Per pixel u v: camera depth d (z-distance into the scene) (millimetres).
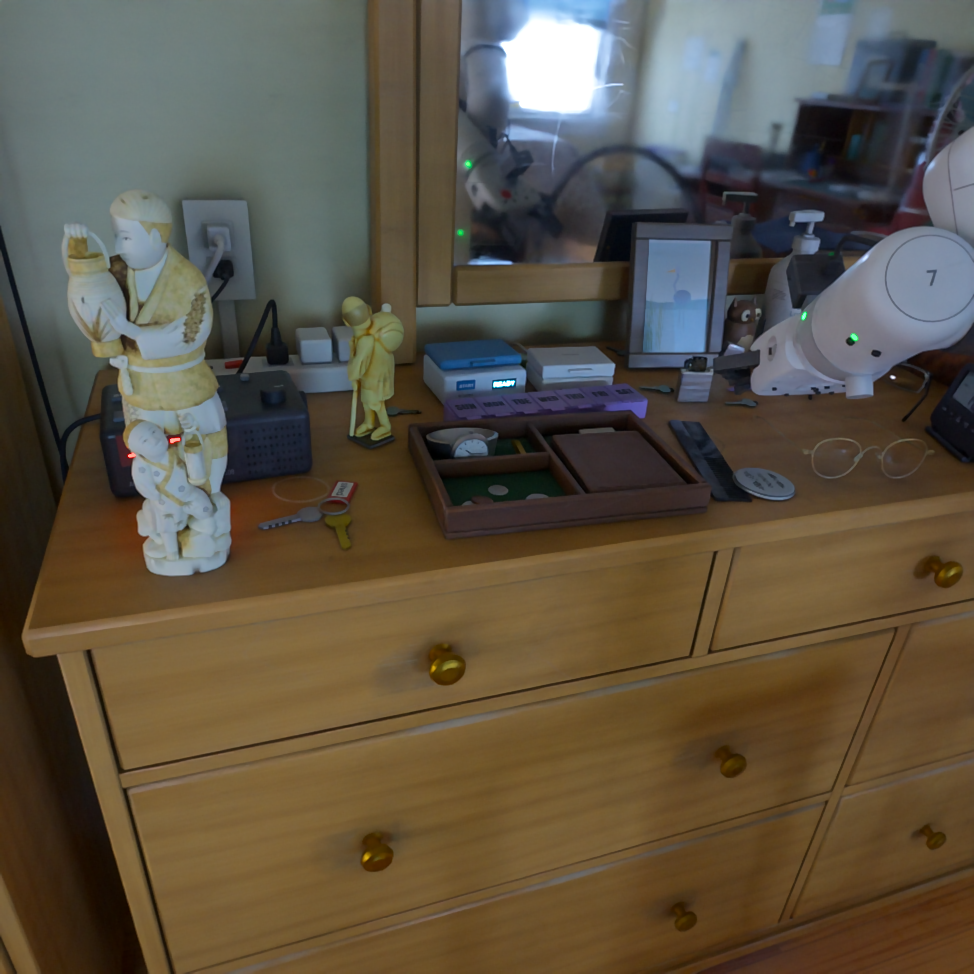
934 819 1108
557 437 749
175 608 531
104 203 854
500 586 628
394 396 879
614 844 869
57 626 509
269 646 583
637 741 789
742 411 899
